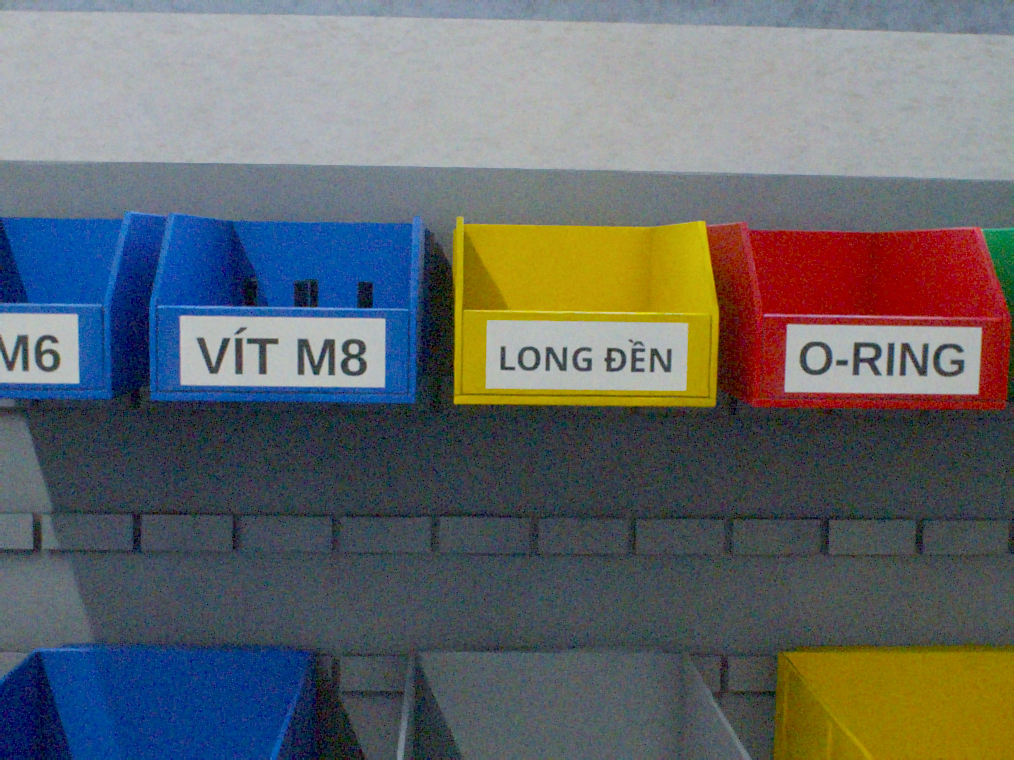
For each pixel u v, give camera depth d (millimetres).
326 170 644
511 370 481
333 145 651
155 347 475
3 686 588
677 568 665
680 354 483
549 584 663
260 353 476
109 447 648
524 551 653
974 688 663
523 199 649
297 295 528
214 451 651
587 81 655
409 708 571
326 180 644
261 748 649
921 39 661
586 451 659
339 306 637
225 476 652
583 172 650
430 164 654
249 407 643
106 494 650
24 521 641
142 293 522
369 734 664
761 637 669
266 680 646
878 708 662
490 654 650
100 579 652
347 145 652
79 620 653
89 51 643
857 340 485
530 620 663
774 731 673
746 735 672
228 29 645
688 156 660
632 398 485
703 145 660
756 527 658
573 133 656
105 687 643
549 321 480
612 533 655
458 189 648
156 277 482
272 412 651
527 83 654
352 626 660
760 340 484
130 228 501
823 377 487
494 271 639
